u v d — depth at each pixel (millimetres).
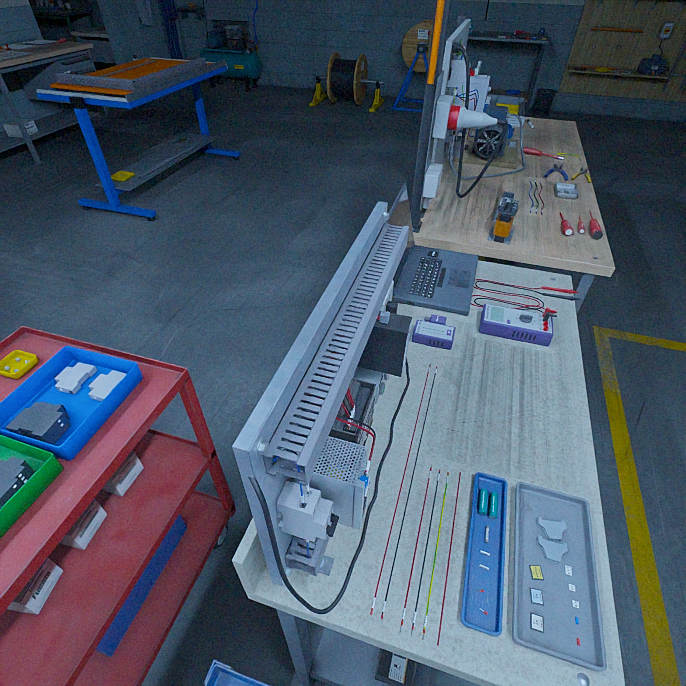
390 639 678
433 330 1176
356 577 744
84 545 1137
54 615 1027
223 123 5592
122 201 3864
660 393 2250
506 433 969
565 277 1435
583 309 2770
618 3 5252
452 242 1604
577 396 1052
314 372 574
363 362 881
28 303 2756
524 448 941
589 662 656
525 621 695
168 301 2787
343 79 5963
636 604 1521
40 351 1177
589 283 1572
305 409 576
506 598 723
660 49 5311
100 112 5900
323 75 6789
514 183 2008
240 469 476
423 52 5613
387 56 6360
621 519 1748
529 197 1896
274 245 3323
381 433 966
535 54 5824
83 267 3069
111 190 3524
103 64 7699
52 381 1093
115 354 1165
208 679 639
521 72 5998
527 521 817
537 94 6106
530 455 928
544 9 5504
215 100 6420
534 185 1993
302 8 6293
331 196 3987
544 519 820
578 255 1539
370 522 816
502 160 2168
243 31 6728
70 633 1001
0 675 942
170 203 3844
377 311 716
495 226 1575
